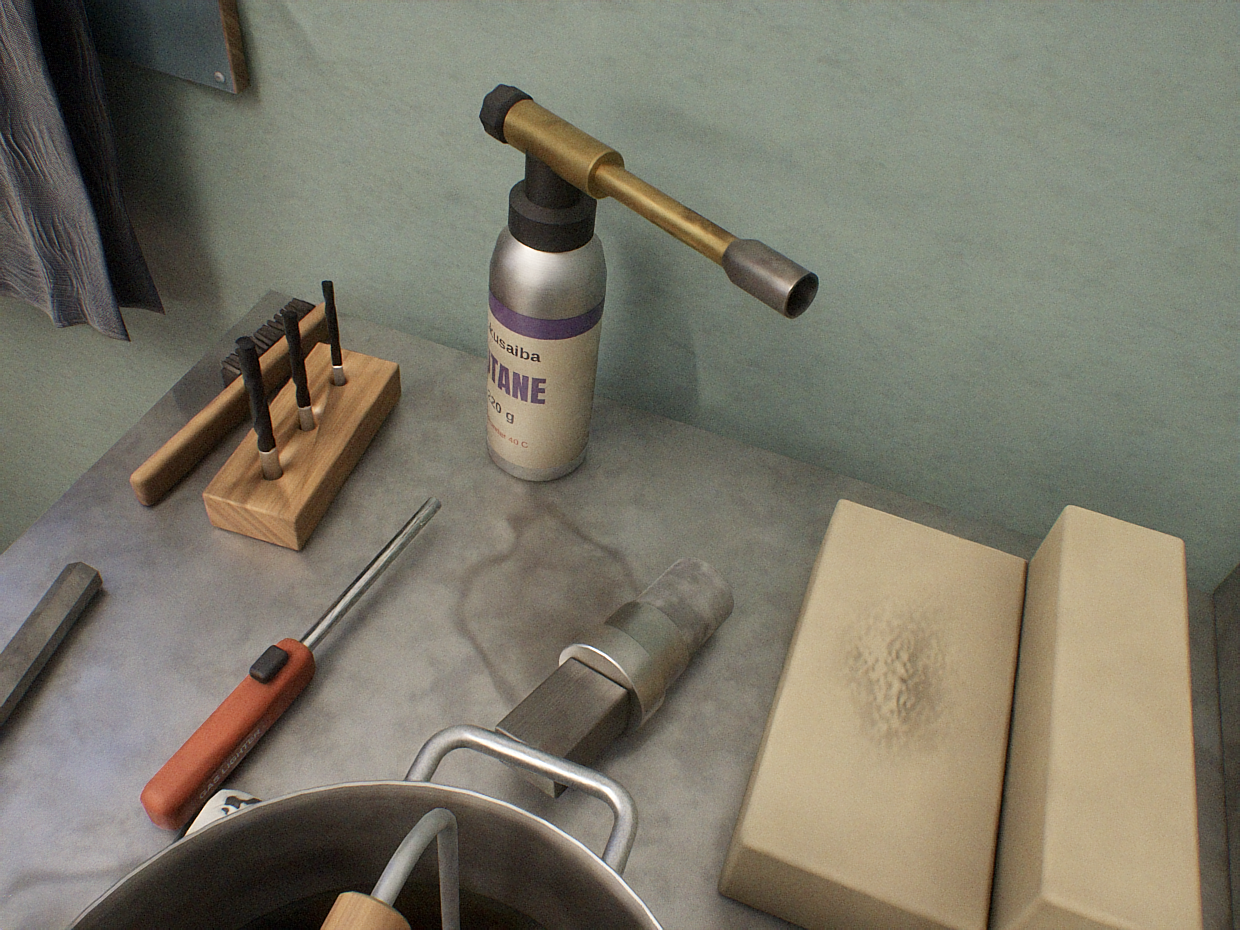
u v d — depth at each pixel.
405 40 0.659
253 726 0.530
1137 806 0.449
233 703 0.529
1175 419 0.657
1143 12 0.511
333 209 0.776
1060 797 0.448
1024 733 0.510
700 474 0.712
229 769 0.525
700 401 0.782
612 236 0.707
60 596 0.572
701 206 0.668
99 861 0.499
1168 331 0.619
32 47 0.649
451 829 0.269
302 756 0.545
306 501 0.622
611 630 0.551
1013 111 0.563
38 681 0.558
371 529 0.650
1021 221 0.603
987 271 0.632
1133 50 0.524
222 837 0.307
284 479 0.631
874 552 0.596
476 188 0.719
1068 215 0.592
